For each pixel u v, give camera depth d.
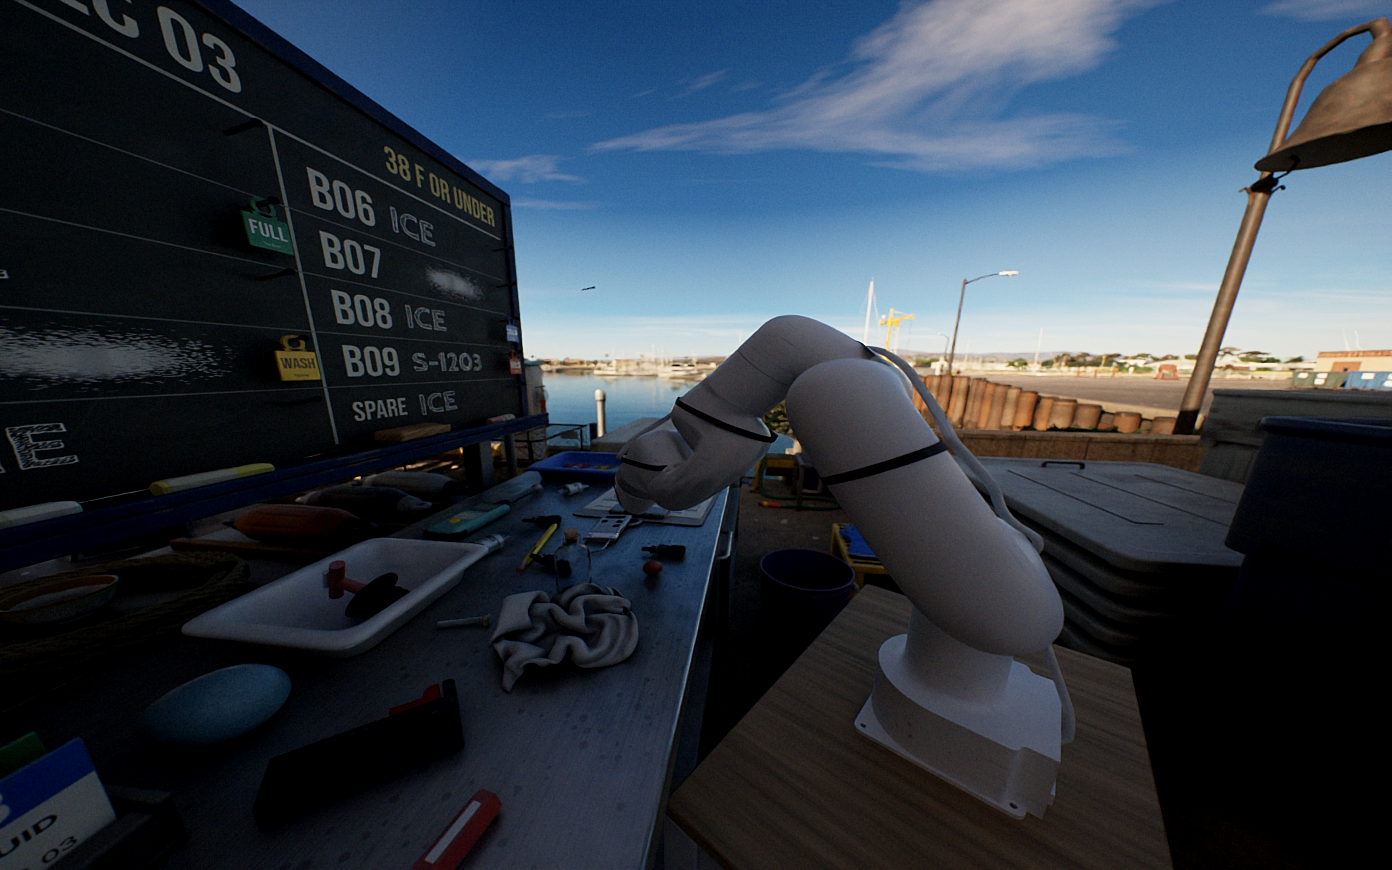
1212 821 0.886
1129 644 1.147
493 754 0.285
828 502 2.961
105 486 0.384
